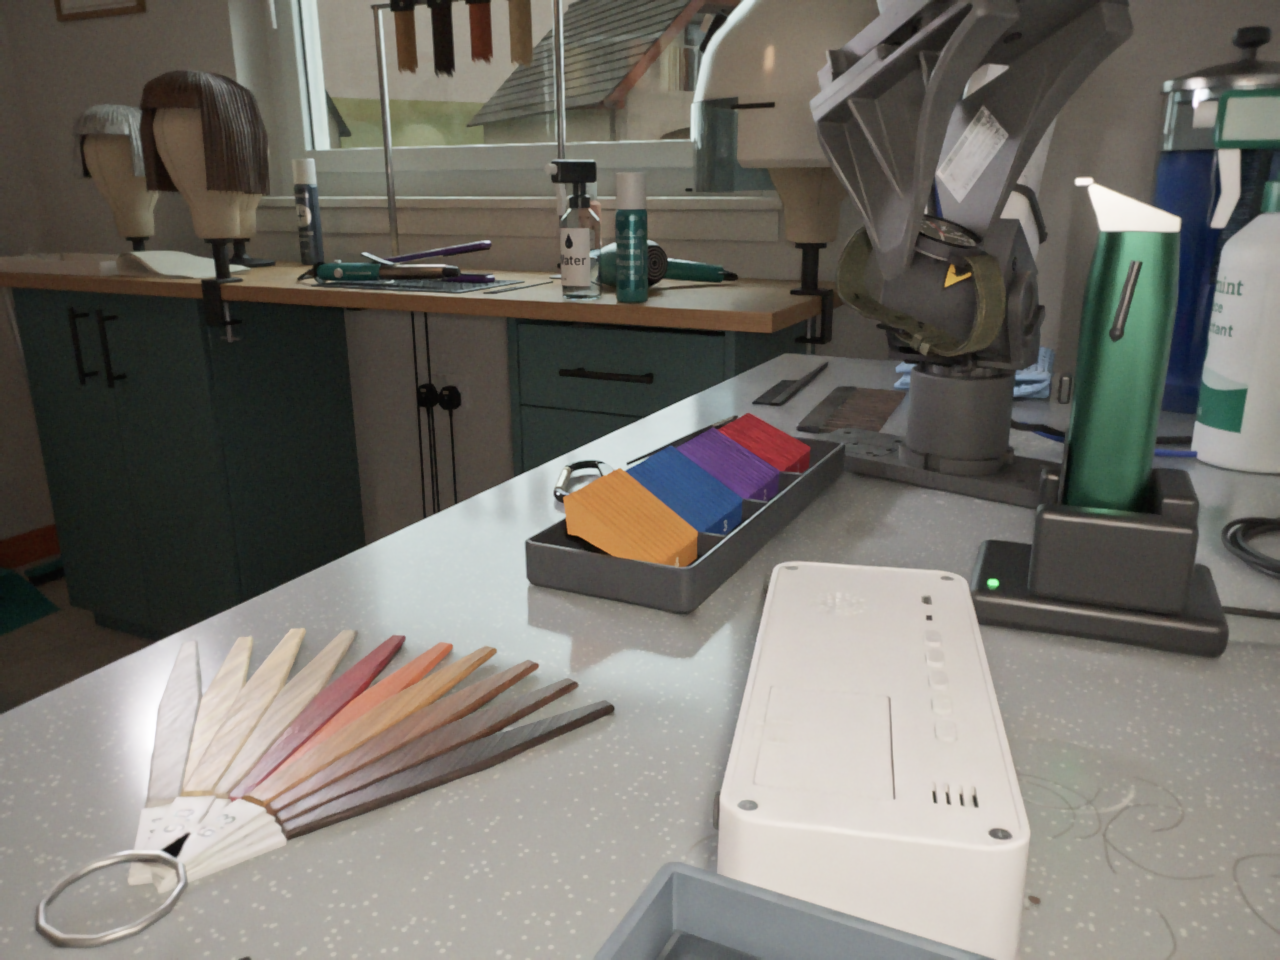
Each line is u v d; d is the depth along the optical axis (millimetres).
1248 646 415
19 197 2901
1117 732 351
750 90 1462
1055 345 1826
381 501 2658
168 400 2178
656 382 1645
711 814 308
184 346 2112
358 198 2395
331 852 292
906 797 233
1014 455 658
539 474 665
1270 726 354
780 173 1605
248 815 301
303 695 370
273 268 2283
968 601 340
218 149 1811
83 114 2270
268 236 2589
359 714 360
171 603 2360
